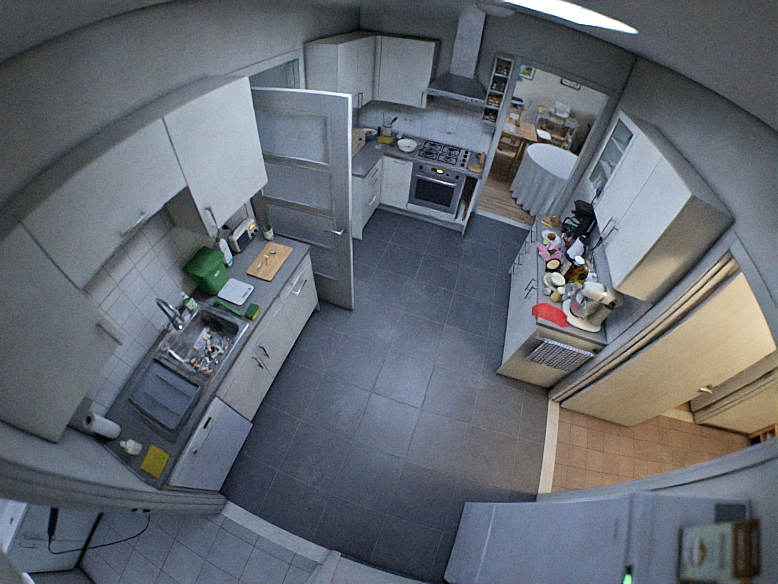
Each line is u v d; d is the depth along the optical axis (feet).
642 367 5.567
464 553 4.927
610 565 1.731
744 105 2.159
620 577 1.545
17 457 1.471
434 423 7.784
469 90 8.590
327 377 8.380
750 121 2.540
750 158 2.637
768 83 0.643
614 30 2.465
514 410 8.097
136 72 3.127
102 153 2.568
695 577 1.159
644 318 5.041
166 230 4.997
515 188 14.489
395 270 11.052
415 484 6.760
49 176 2.296
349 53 7.177
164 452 4.092
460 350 9.231
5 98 1.501
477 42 7.656
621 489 3.899
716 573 1.003
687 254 3.820
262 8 4.771
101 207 2.770
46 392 2.367
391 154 10.671
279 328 7.224
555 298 6.763
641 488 3.462
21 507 2.679
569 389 7.554
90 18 1.646
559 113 18.577
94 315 3.033
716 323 3.893
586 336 6.296
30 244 1.965
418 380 8.539
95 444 3.681
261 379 6.963
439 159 10.603
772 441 1.626
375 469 6.937
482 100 8.506
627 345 5.484
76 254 2.591
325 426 7.518
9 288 1.796
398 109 11.034
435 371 8.746
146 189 3.367
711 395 7.202
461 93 8.614
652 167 4.282
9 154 1.836
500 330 9.783
